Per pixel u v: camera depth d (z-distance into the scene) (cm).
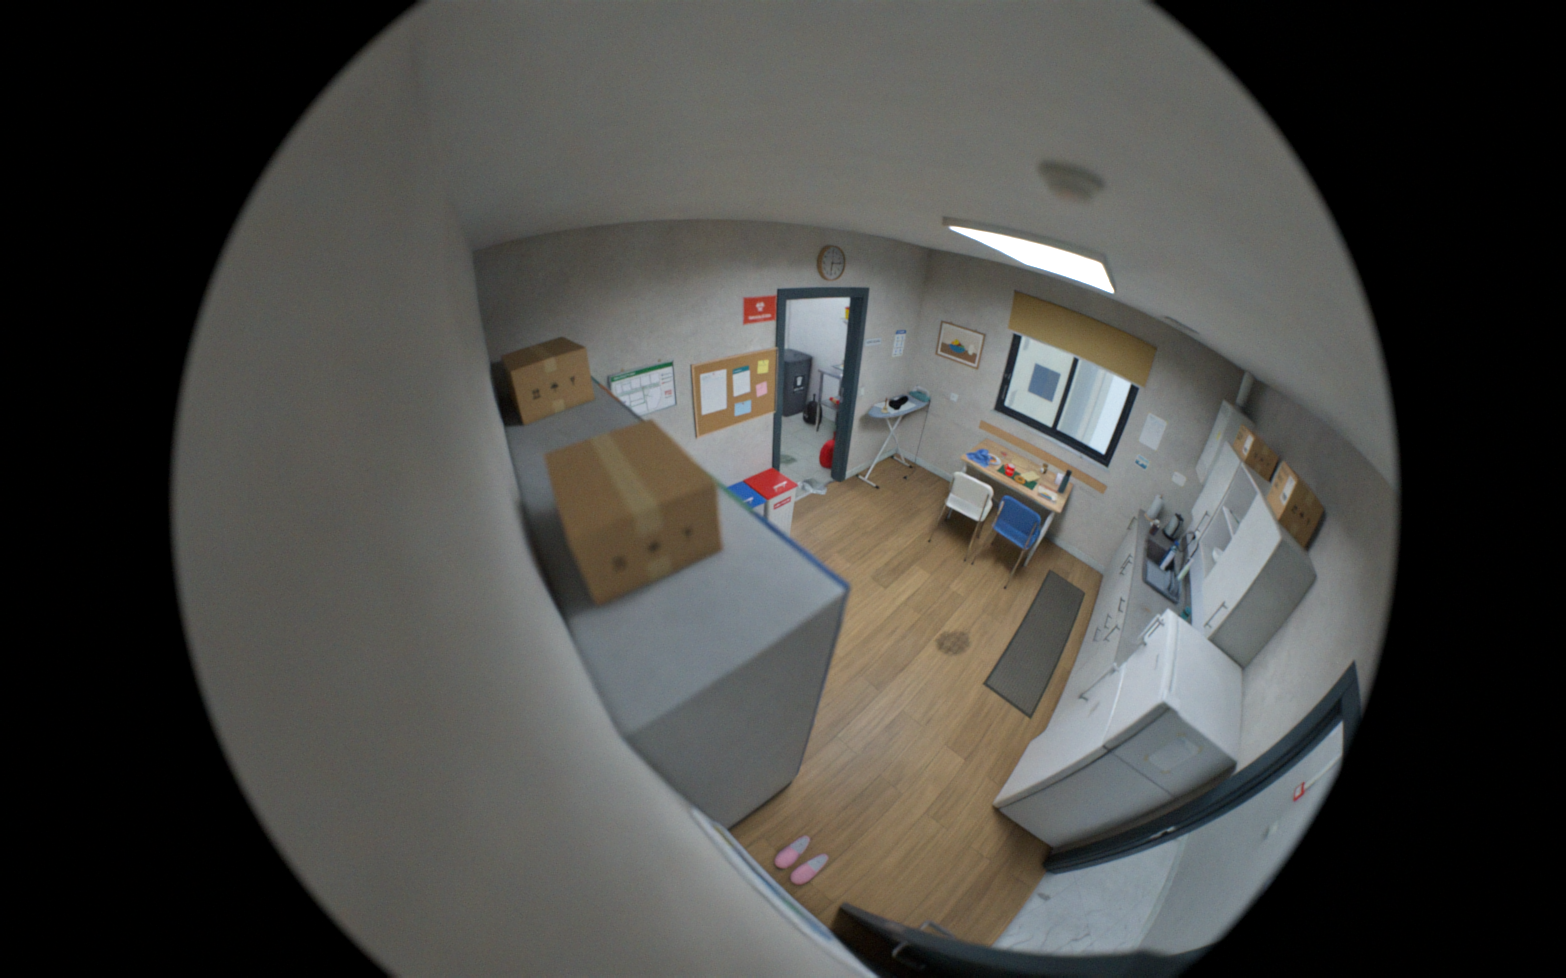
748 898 33.7
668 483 72.1
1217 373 161.2
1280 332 23.3
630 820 19.6
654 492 69.6
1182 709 68.3
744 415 290.1
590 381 147.3
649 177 66.2
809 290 268.5
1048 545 353.5
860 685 237.5
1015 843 136.1
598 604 68.7
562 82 15.6
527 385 126.9
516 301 144.9
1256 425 120.9
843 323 473.3
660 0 7.7
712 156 53.8
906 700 227.2
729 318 239.3
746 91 25.6
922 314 383.7
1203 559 129.4
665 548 73.0
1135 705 90.5
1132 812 81.2
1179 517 215.3
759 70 20.5
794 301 520.8
